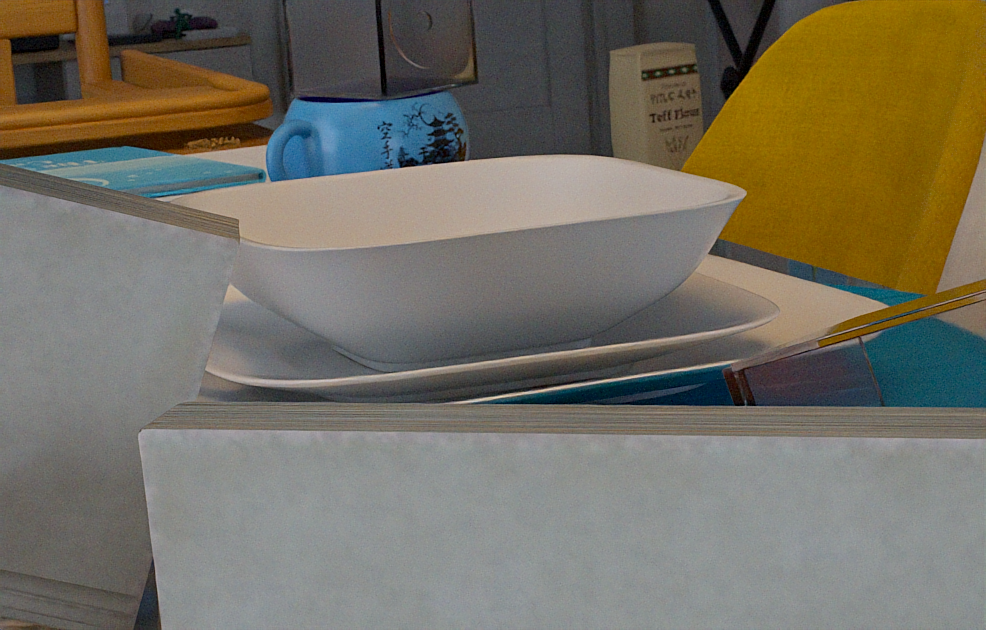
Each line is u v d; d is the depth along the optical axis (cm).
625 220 85.4
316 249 82.6
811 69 181.0
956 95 160.0
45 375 56.9
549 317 87.6
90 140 182.1
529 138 680.7
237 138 181.3
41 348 56.7
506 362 84.0
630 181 98.0
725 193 90.3
